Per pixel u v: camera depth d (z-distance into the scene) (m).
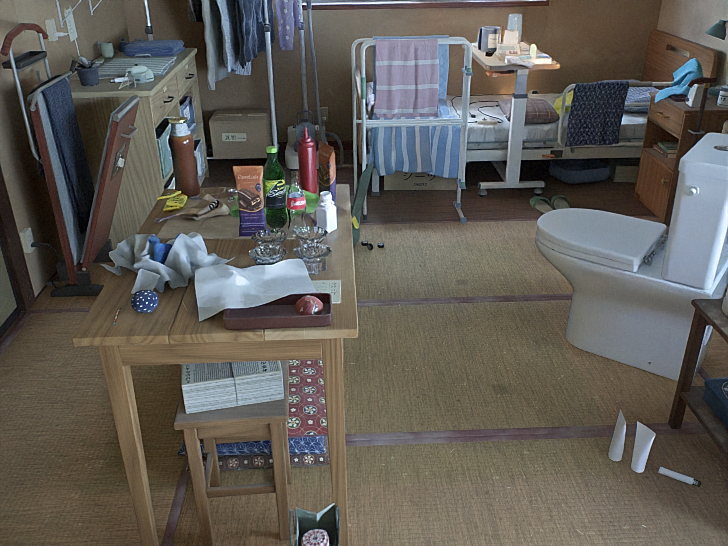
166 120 3.653
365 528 1.875
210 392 1.627
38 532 1.876
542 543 1.823
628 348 2.516
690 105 3.421
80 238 3.069
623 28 4.636
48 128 2.764
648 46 4.626
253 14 4.228
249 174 1.804
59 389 2.447
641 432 2.010
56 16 3.371
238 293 1.539
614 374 2.488
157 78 3.318
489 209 3.902
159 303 1.569
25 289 2.932
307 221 1.974
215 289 1.537
